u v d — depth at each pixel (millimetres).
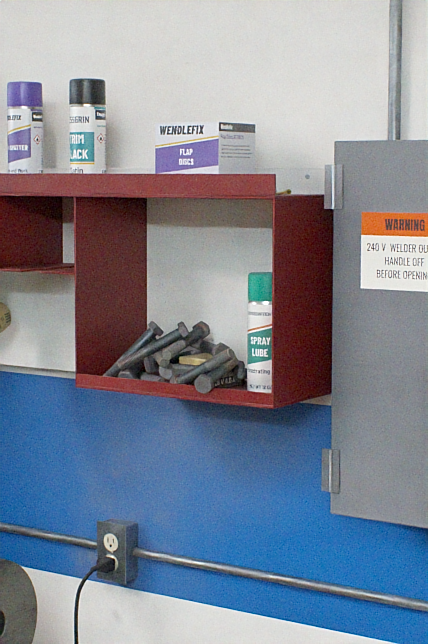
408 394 2192
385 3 2311
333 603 2467
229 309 2491
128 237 2531
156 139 2344
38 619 2858
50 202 2652
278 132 2446
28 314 2754
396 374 2201
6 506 2881
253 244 2452
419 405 2183
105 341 2493
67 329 2702
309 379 2306
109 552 2682
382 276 2199
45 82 2726
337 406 2265
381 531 2401
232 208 2469
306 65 2403
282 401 2237
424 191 2147
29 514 2847
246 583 2566
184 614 2651
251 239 2453
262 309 2303
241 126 2344
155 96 2584
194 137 2306
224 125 2296
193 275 2528
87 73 2667
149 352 2386
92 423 2735
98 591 2763
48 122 2731
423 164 2144
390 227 2184
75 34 2675
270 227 2429
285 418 2488
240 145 2345
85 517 2765
